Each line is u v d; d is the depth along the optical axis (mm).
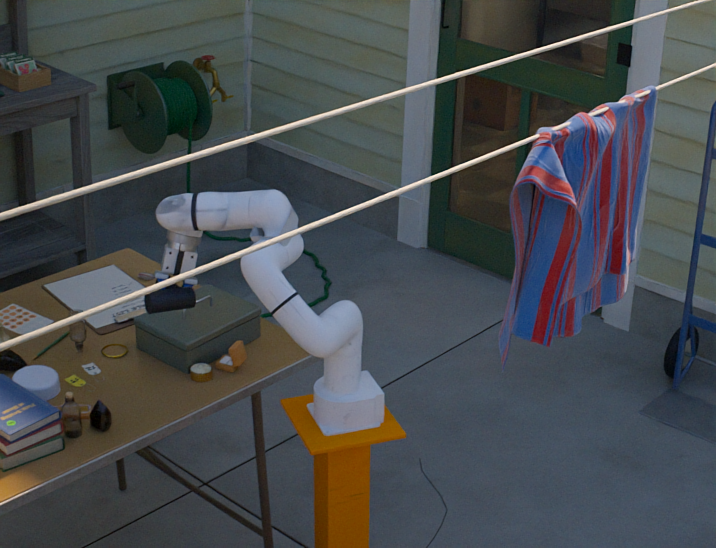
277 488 3468
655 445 3867
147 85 4795
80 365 2656
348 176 5315
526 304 1652
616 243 1846
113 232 5019
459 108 4927
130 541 3137
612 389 4190
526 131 4739
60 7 4650
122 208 5138
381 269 4943
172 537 3183
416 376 4168
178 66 5028
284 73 5462
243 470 3534
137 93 4847
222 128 5548
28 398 2353
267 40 5472
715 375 4328
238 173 5686
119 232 5025
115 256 3204
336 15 5196
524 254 1655
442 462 3686
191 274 1151
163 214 2546
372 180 5232
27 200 4601
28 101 4026
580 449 3817
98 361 2683
